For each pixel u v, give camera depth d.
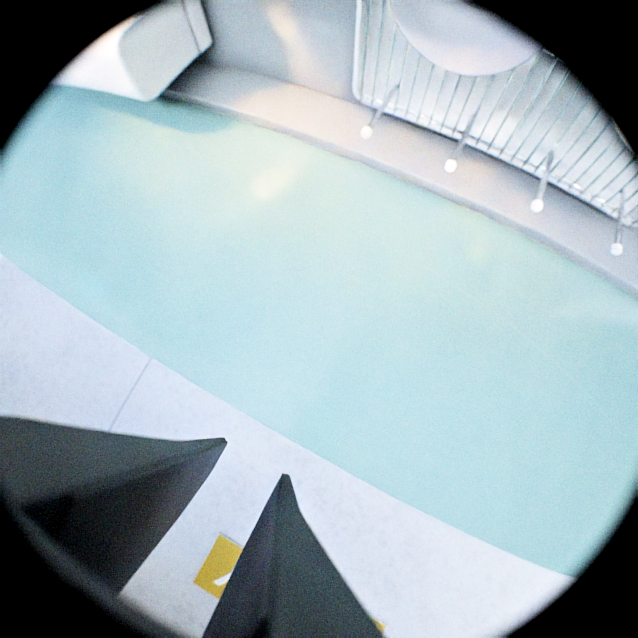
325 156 0.356
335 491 0.273
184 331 0.311
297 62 0.340
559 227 0.308
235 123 0.375
